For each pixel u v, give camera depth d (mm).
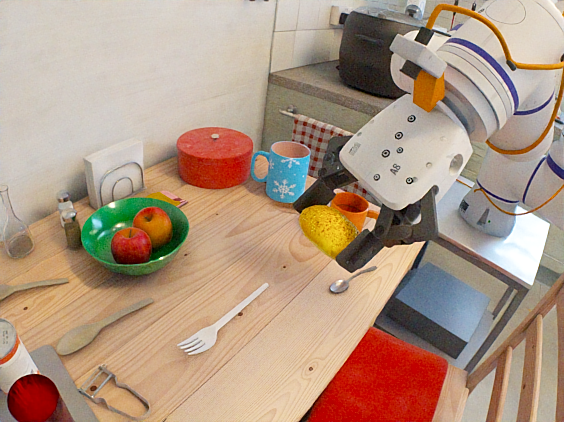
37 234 742
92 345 551
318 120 1305
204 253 771
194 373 545
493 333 1005
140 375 525
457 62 304
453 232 1038
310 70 1436
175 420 474
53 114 734
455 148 314
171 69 969
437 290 1370
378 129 360
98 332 574
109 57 791
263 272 748
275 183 934
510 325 1663
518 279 901
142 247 645
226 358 576
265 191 990
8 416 405
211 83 1123
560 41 287
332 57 1649
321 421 733
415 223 345
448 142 313
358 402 761
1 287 591
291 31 1316
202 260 754
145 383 515
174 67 974
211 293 686
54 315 582
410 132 335
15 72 609
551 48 288
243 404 513
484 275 1971
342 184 401
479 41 298
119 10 747
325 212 361
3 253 675
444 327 1218
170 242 754
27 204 764
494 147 463
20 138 685
